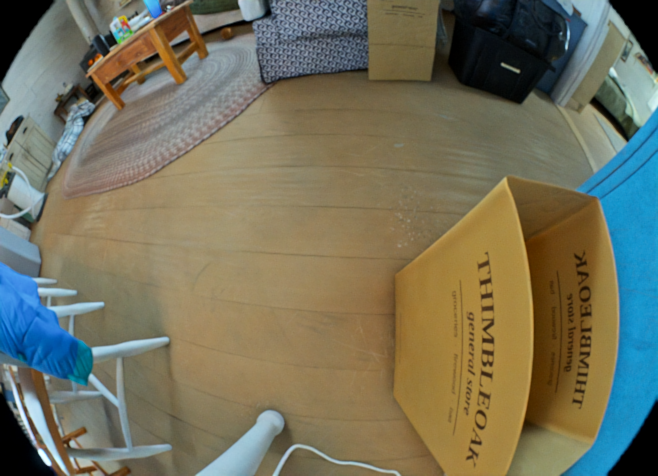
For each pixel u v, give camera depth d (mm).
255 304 535
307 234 590
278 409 440
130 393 430
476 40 550
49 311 170
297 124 732
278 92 814
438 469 337
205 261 580
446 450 154
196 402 441
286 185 645
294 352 491
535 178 618
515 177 136
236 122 766
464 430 139
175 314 530
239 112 777
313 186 638
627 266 84
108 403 397
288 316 522
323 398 449
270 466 373
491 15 388
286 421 428
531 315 102
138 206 672
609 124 882
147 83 1109
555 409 128
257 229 603
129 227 643
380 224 588
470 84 787
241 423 424
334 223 596
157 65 899
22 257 420
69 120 1039
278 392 457
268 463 377
